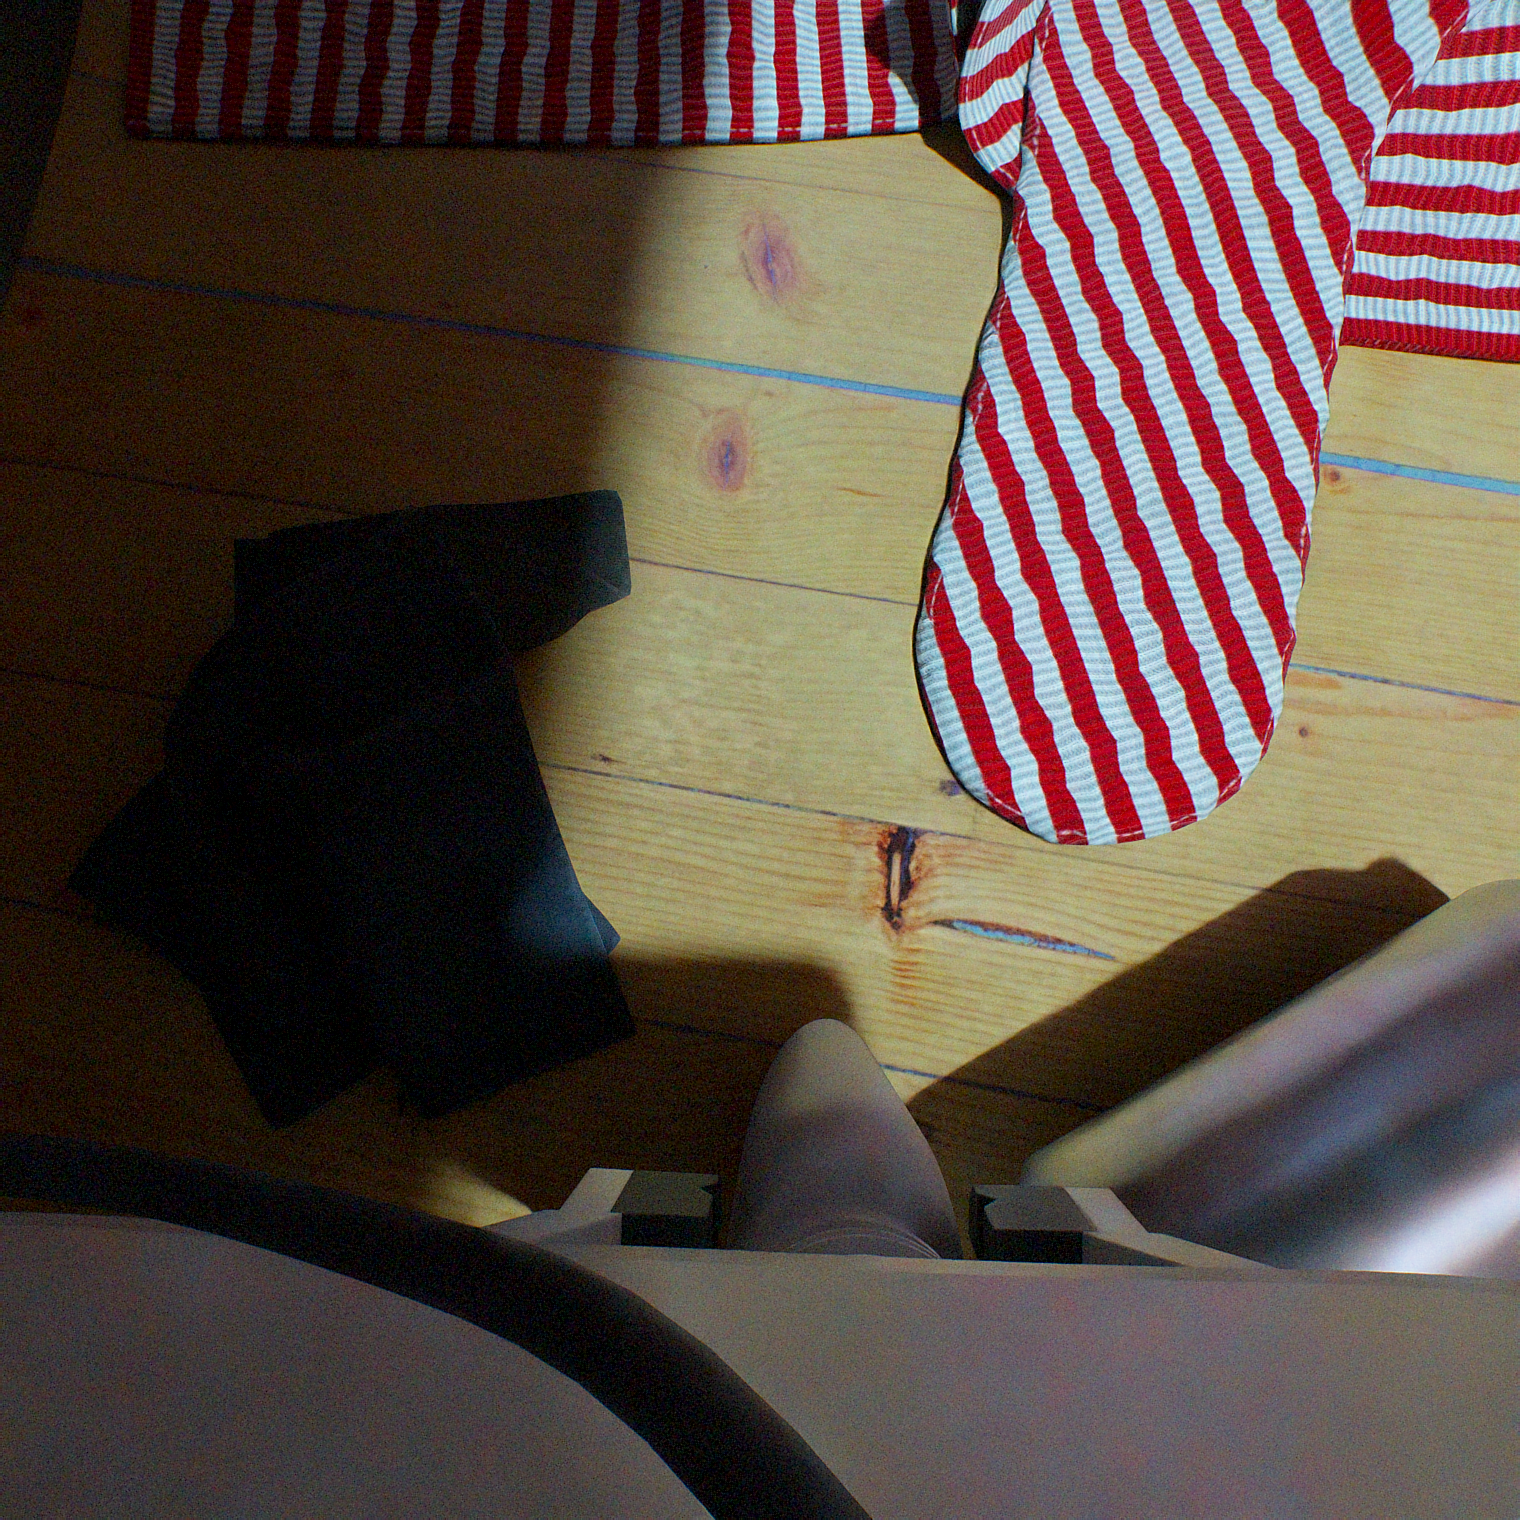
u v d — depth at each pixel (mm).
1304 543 242
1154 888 231
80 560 251
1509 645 240
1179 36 265
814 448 253
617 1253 70
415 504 252
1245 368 251
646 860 235
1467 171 257
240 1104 226
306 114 270
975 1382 53
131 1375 52
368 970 212
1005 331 254
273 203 269
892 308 260
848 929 231
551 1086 226
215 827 225
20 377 261
